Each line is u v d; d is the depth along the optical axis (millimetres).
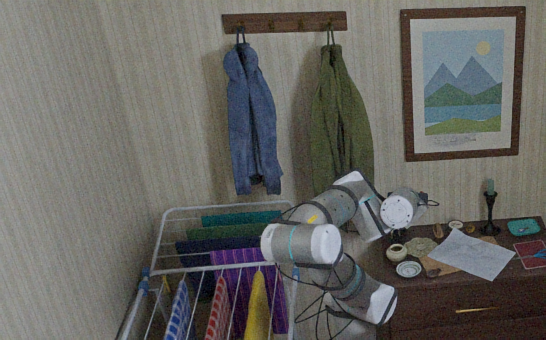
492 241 2999
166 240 2912
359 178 2152
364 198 2147
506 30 2699
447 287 2797
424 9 2599
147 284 2565
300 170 2858
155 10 2449
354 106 2587
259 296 2534
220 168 2792
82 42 2255
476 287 2823
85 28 2287
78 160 2161
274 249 1792
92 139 2282
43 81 1963
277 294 2816
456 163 2970
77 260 2104
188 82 2596
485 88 2806
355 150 2659
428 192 3018
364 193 2149
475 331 2942
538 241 3011
